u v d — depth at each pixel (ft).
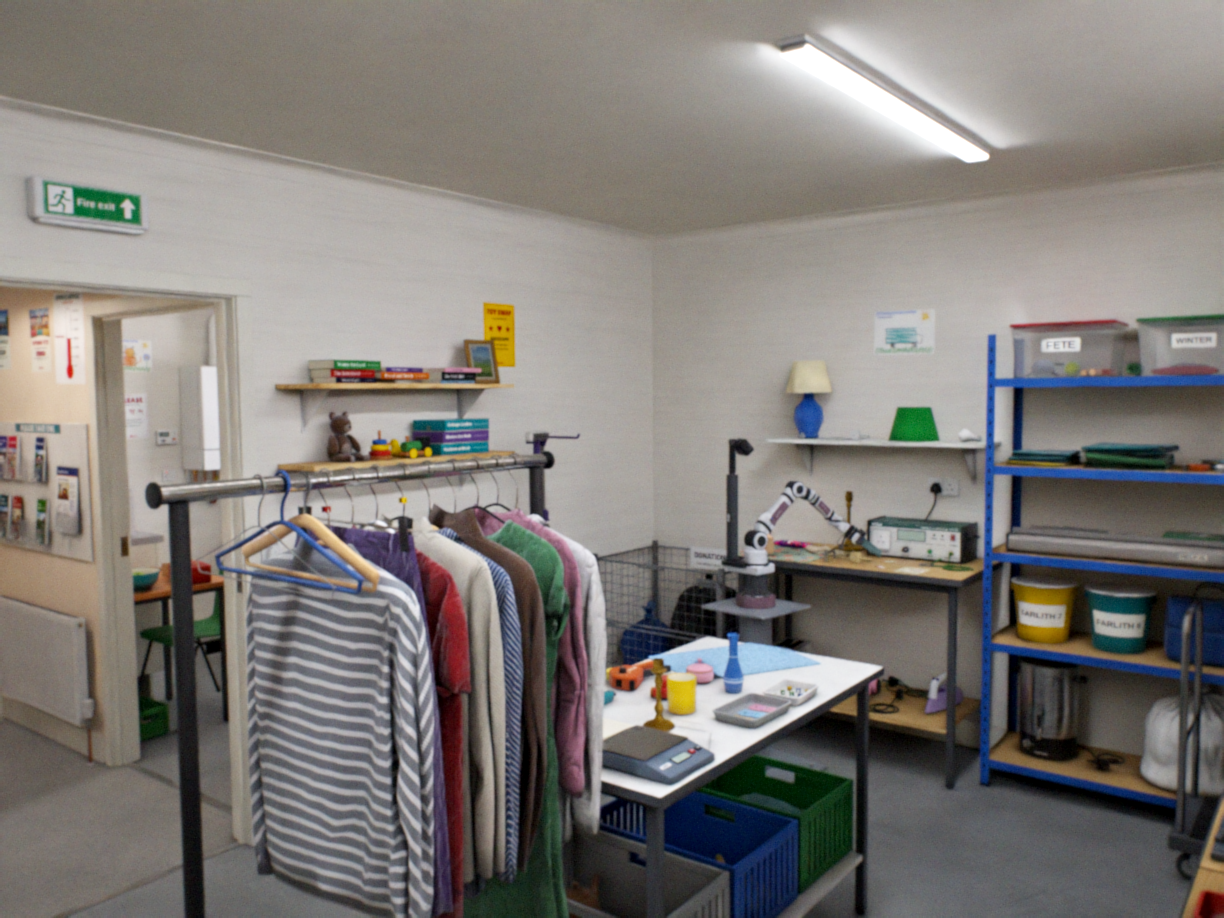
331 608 5.827
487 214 14.738
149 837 12.243
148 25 7.568
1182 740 10.801
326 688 5.894
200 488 5.213
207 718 16.754
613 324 17.343
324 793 5.978
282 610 6.103
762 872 8.740
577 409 16.632
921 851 11.677
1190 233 12.928
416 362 13.776
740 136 11.025
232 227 11.480
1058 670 13.345
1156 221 13.160
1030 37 8.008
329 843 5.995
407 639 5.478
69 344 14.698
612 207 15.170
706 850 9.876
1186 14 7.546
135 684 14.808
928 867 11.284
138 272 10.569
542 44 8.061
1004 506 14.592
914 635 15.558
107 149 10.317
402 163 12.157
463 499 14.590
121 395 14.470
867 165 12.504
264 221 11.809
